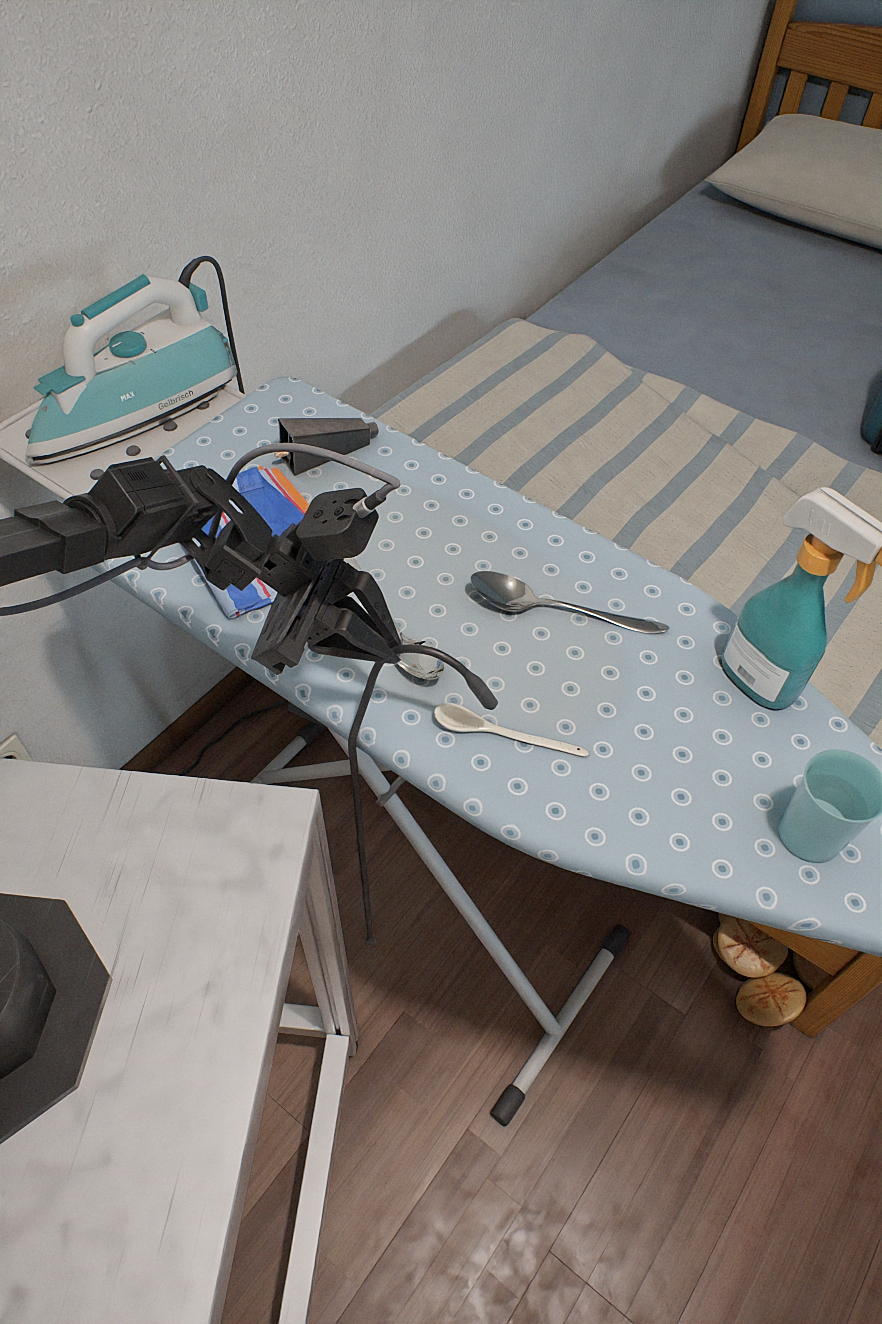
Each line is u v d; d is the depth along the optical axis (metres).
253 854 0.830
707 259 2.214
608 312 2.066
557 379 1.738
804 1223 1.370
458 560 0.975
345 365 1.697
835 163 2.190
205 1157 0.681
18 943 0.706
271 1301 1.301
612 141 2.089
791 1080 1.493
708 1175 1.407
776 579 1.432
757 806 0.800
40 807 0.855
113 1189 0.667
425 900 1.669
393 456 1.076
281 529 0.974
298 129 1.324
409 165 1.561
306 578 0.705
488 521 1.012
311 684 0.872
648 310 2.066
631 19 1.897
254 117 1.251
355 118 1.404
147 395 1.100
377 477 0.616
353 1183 1.392
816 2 2.369
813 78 2.480
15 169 1.023
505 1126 1.444
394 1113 1.452
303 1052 1.506
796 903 0.746
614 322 2.042
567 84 1.826
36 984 0.707
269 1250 1.338
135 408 1.100
